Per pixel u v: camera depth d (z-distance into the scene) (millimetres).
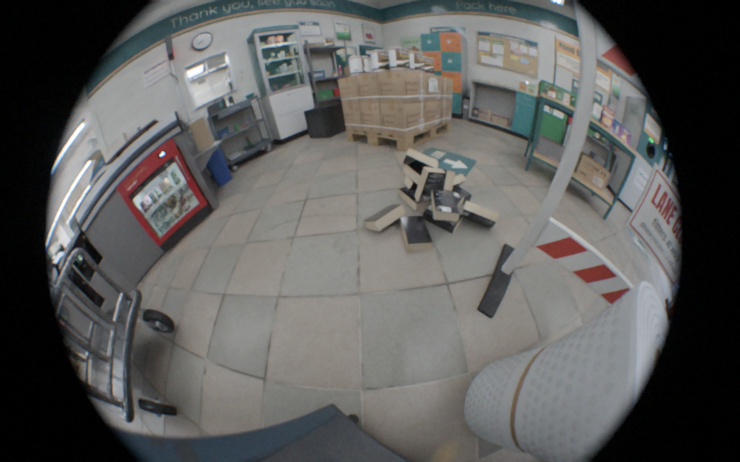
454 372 398
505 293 535
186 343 475
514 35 898
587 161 641
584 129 129
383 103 1283
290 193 1198
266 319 584
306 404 373
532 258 606
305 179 1318
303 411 355
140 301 352
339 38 1985
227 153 1977
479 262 650
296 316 590
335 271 712
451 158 1347
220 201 1365
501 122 2174
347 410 360
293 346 512
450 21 1423
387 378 423
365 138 1904
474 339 455
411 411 339
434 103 1457
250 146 2089
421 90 1216
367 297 621
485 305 503
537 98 856
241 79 1492
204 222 1158
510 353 384
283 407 359
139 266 732
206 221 1166
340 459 170
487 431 173
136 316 293
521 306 482
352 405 371
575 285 440
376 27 2188
